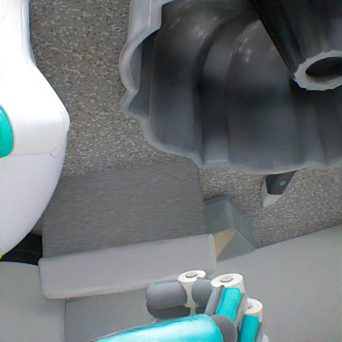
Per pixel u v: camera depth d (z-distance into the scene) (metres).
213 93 0.612
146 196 0.756
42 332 0.840
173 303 0.234
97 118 0.695
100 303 1.049
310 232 0.949
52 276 0.719
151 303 0.234
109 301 1.045
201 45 0.597
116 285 0.709
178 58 0.593
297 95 0.629
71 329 1.052
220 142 0.597
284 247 0.970
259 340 0.224
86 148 0.735
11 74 0.452
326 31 0.488
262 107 0.628
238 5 0.570
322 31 0.489
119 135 0.722
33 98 0.446
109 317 1.035
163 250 0.719
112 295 1.047
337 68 0.525
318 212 0.904
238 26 0.599
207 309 0.211
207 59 0.614
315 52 0.487
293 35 0.499
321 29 0.490
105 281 0.712
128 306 1.029
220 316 0.203
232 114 0.612
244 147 0.609
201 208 0.744
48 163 0.526
